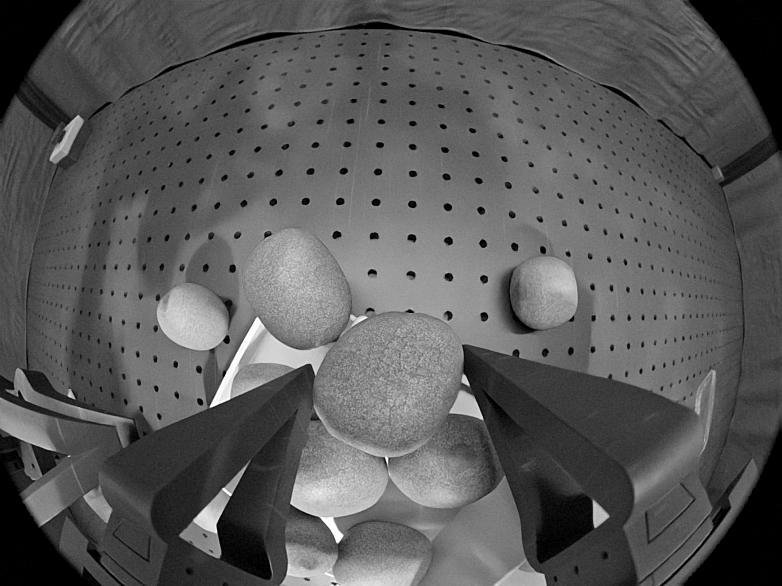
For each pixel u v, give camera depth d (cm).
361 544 9.0
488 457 8.2
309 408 8.8
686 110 17.4
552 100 22.2
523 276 16.2
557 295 15.0
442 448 8.4
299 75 21.7
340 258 19.1
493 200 20.0
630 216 20.8
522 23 19.2
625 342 18.6
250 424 5.5
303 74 21.7
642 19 8.0
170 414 17.2
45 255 18.7
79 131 18.6
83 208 19.7
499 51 23.1
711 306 19.4
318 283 9.7
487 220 19.7
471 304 18.9
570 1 12.8
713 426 16.6
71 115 18.0
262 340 17.8
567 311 15.4
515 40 22.4
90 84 15.8
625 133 22.2
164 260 18.9
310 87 21.4
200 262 18.9
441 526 11.7
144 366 17.6
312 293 9.6
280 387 7.4
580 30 16.3
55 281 18.3
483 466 7.9
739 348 18.5
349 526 11.6
